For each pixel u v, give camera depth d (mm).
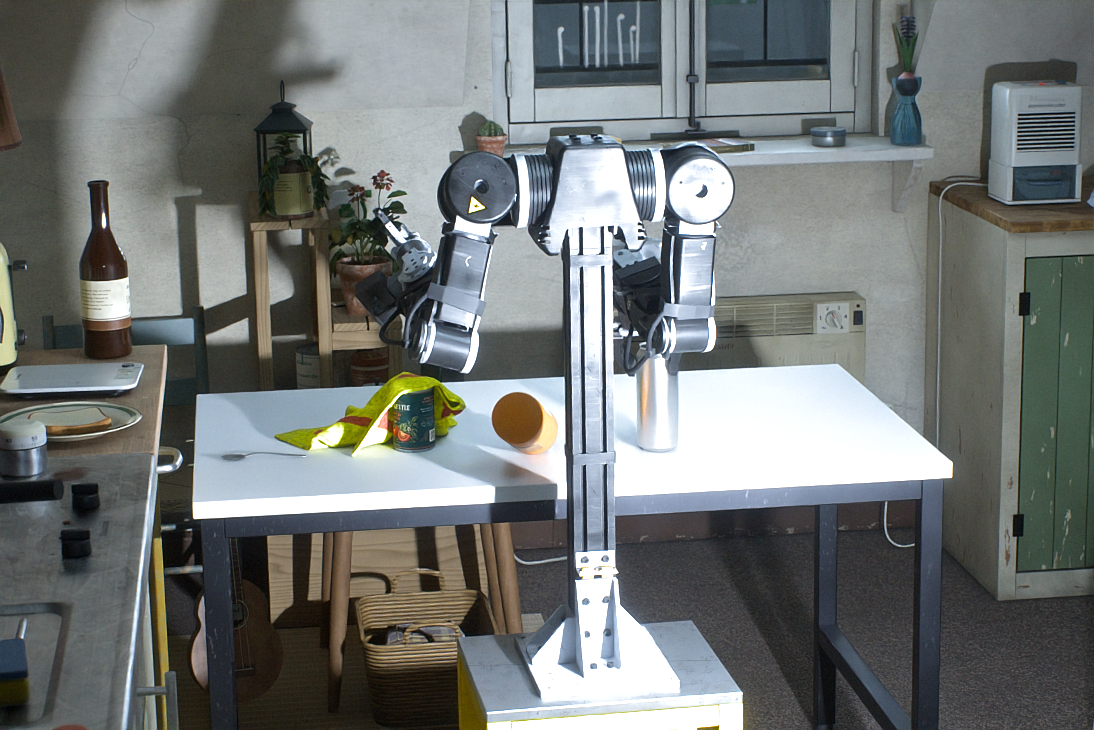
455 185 3218
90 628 2332
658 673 3366
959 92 5482
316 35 5087
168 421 5395
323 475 3612
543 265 5436
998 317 5050
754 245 5495
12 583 2476
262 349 4911
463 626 4725
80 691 2161
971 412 5269
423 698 4448
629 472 3601
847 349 5448
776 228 5493
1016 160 5115
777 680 4693
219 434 3868
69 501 2776
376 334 4941
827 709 4398
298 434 3838
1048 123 5106
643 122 5457
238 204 5307
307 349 5256
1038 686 4637
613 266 3547
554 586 5295
